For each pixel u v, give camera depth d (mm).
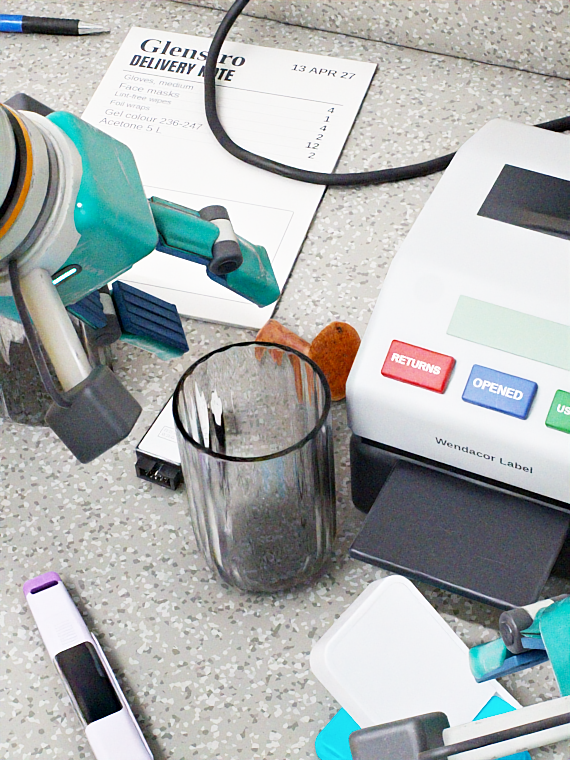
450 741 545
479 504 791
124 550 855
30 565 853
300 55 1074
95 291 796
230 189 1004
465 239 804
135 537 860
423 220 814
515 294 783
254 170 1013
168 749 787
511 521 785
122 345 938
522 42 1043
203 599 835
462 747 525
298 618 826
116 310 811
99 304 794
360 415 798
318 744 778
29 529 866
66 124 706
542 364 772
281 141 1027
